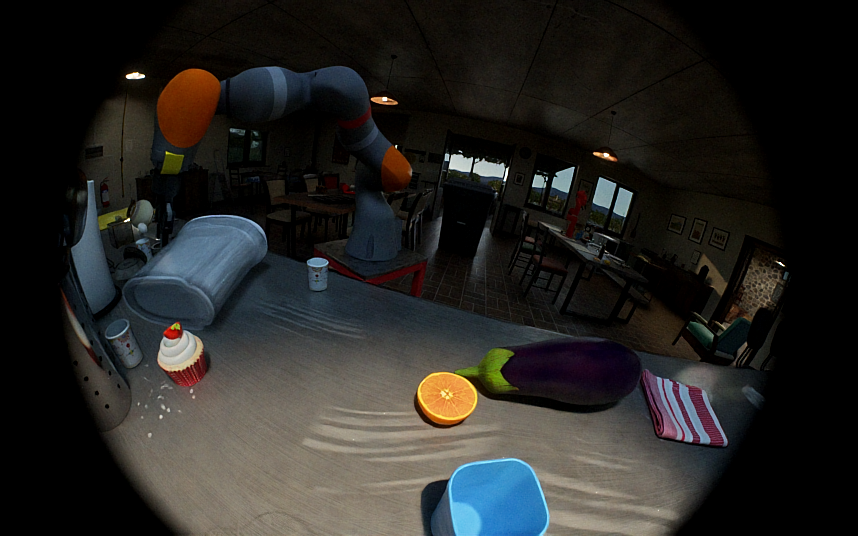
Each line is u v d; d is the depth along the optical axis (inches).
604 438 8.73
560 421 10.07
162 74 63.00
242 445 6.12
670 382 11.61
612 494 5.60
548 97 107.62
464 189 130.87
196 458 4.61
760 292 102.03
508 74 95.29
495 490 5.32
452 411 9.13
